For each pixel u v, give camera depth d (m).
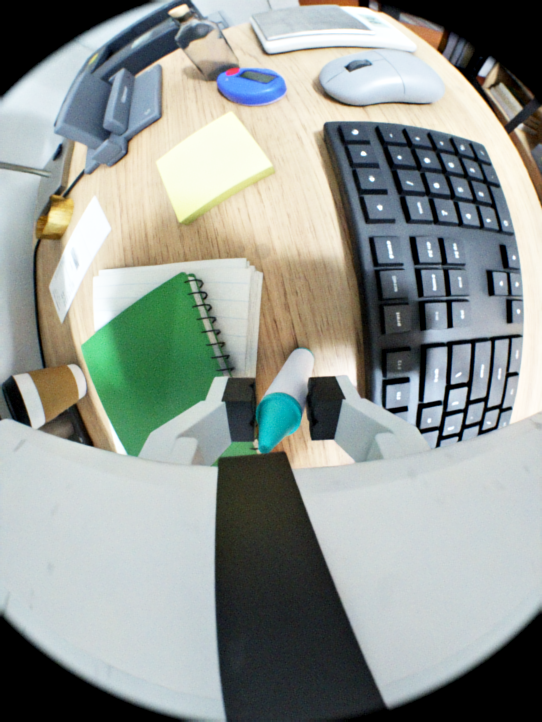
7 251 0.171
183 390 0.148
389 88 0.062
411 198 0.088
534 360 0.099
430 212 0.088
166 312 0.137
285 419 0.067
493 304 0.095
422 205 0.088
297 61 0.079
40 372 0.160
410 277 0.105
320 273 0.134
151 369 0.151
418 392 0.118
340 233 0.124
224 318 0.142
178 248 0.151
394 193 0.094
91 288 0.184
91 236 0.170
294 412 0.071
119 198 0.153
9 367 0.190
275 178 0.123
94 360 0.169
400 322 0.107
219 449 0.068
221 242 0.143
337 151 0.093
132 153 0.138
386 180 0.093
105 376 0.169
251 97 0.095
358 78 0.062
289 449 0.169
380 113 0.087
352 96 0.078
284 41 0.059
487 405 0.104
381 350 0.117
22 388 0.129
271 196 0.127
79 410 0.242
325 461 0.164
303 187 0.121
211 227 0.142
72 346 0.214
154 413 0.161
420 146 0.076
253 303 0.142
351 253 0.126
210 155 0.118
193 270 0.139
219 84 0.091
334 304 0.136
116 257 0.167
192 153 0.120
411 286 0.106
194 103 0.112
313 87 0.090
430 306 0.101
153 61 0.110
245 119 0.112
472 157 0.066
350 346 0.140
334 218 0.123
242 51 0.080
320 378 0.078
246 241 0.139
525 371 0.104
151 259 0.159
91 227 0.167
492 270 0.090
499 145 0.058
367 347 0.123
